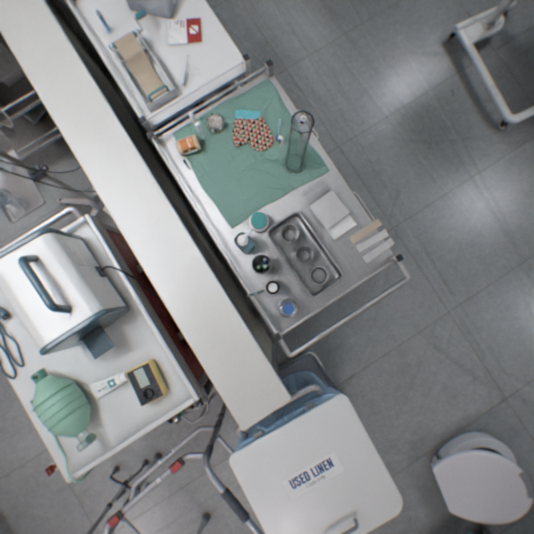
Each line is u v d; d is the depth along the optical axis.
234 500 1.223
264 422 1.243
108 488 1.996
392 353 2.062
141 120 1.241
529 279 2.099
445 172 2.150
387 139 2.165
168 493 1.995
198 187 1.220
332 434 1.169
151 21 1.332
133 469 2.005
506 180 2.147
